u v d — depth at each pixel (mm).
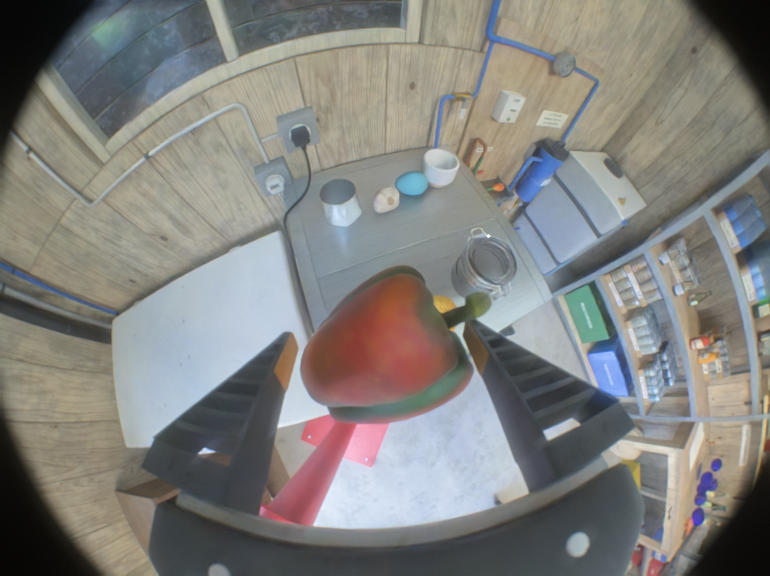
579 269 1465
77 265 235
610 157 855
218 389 61
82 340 276
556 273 1537
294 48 243
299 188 503
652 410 811
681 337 464
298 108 360
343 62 300
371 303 82
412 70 360
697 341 387
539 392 58
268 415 62
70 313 231
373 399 79
